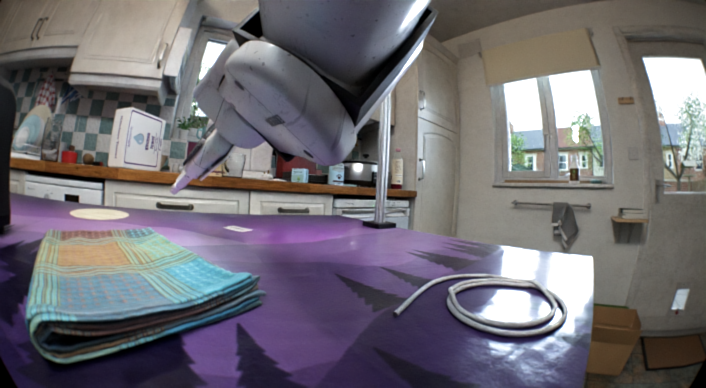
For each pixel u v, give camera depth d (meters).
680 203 0.460
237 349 0.097
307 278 0.219
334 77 0.095
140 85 0.816
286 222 0.558
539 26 1.290
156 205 0.683
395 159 1.511
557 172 1.333
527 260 0.273
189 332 0.098
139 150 0.692
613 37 0.787
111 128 0.903
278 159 1.259
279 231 0.440
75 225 0.192
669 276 0.448
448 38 2.003
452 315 0.149
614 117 0.904
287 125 0.115
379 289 0.203
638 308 0.614
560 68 1.169
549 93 1.359
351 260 0.292
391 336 0.126
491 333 0.117
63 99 0.608
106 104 0.864
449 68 1.866
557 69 1.189
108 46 0.642
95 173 0.514
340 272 0.244
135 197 0.635
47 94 0.498
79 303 0.056
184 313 0.099
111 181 0.571
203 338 0.097
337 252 0.326
